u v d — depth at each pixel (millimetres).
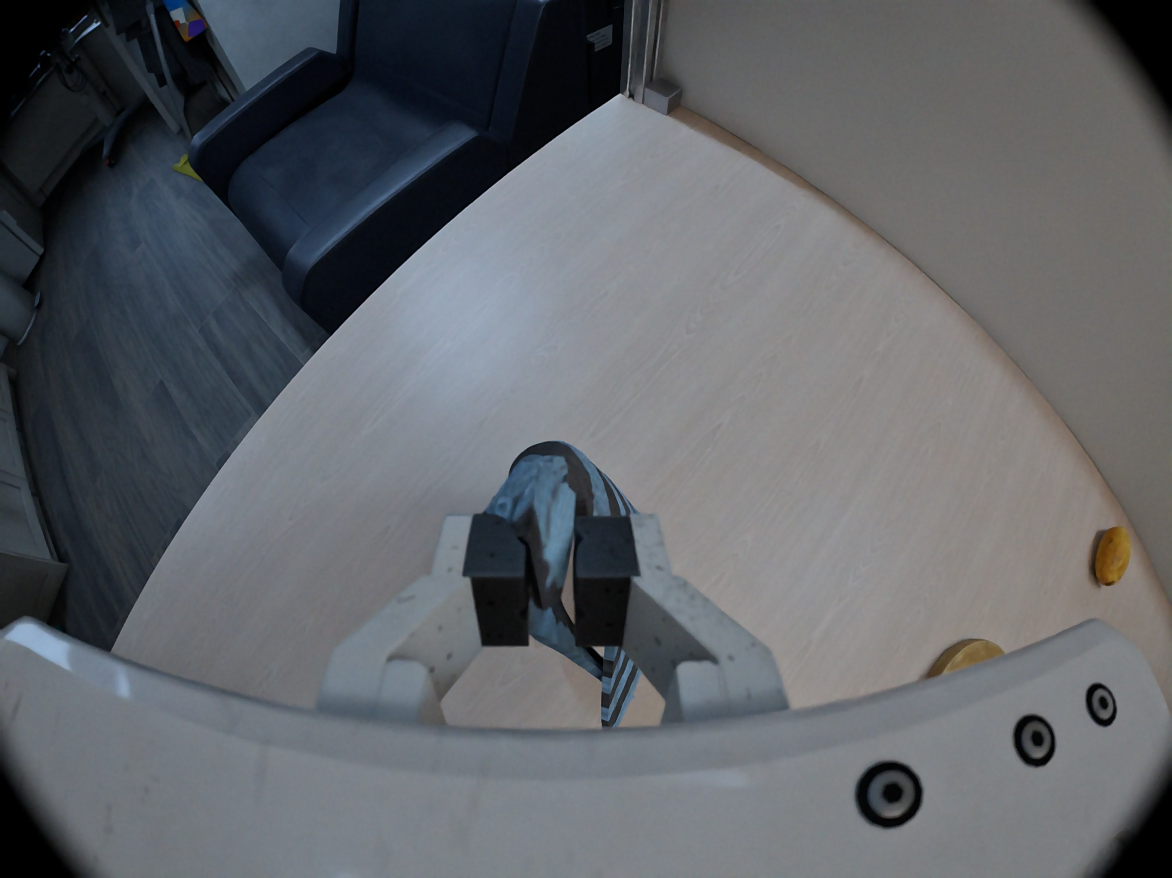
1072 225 335
